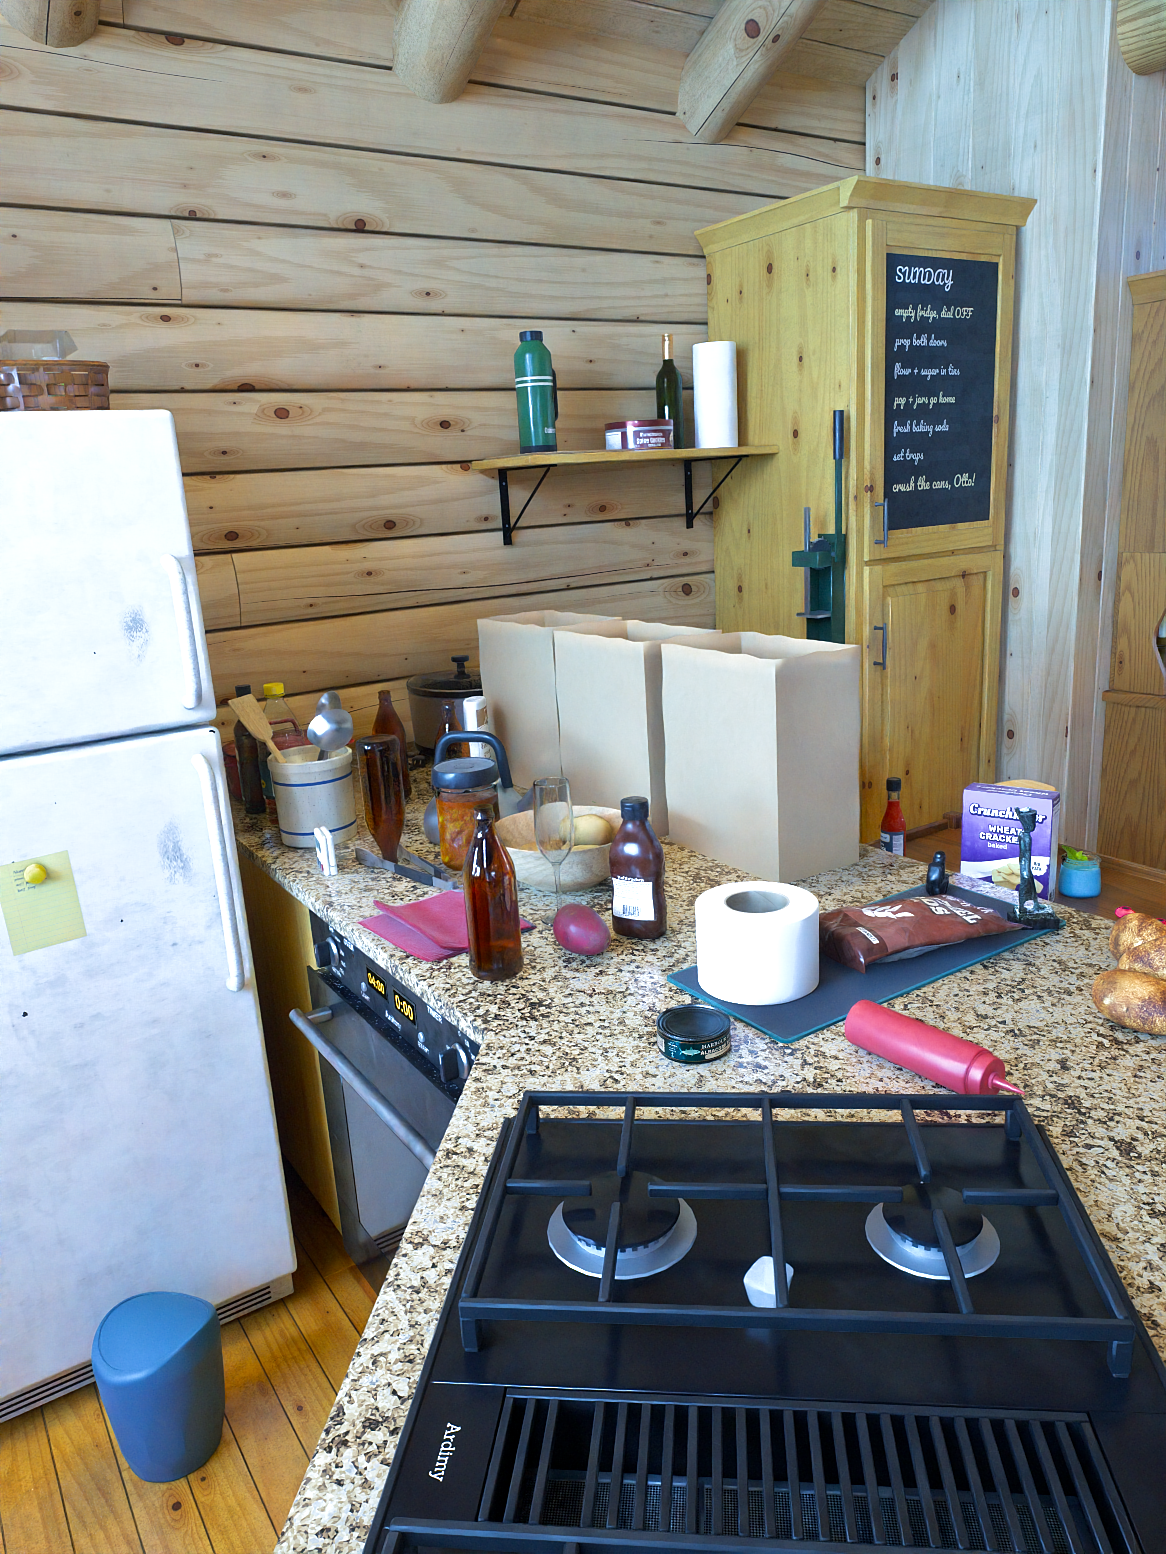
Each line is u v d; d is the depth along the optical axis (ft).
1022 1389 2.505
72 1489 5.943
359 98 8.393
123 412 5.575
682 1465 2.606
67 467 5.471
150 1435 5.791
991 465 10.220
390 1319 2.870
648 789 6.531
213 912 6.294
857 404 9.212
